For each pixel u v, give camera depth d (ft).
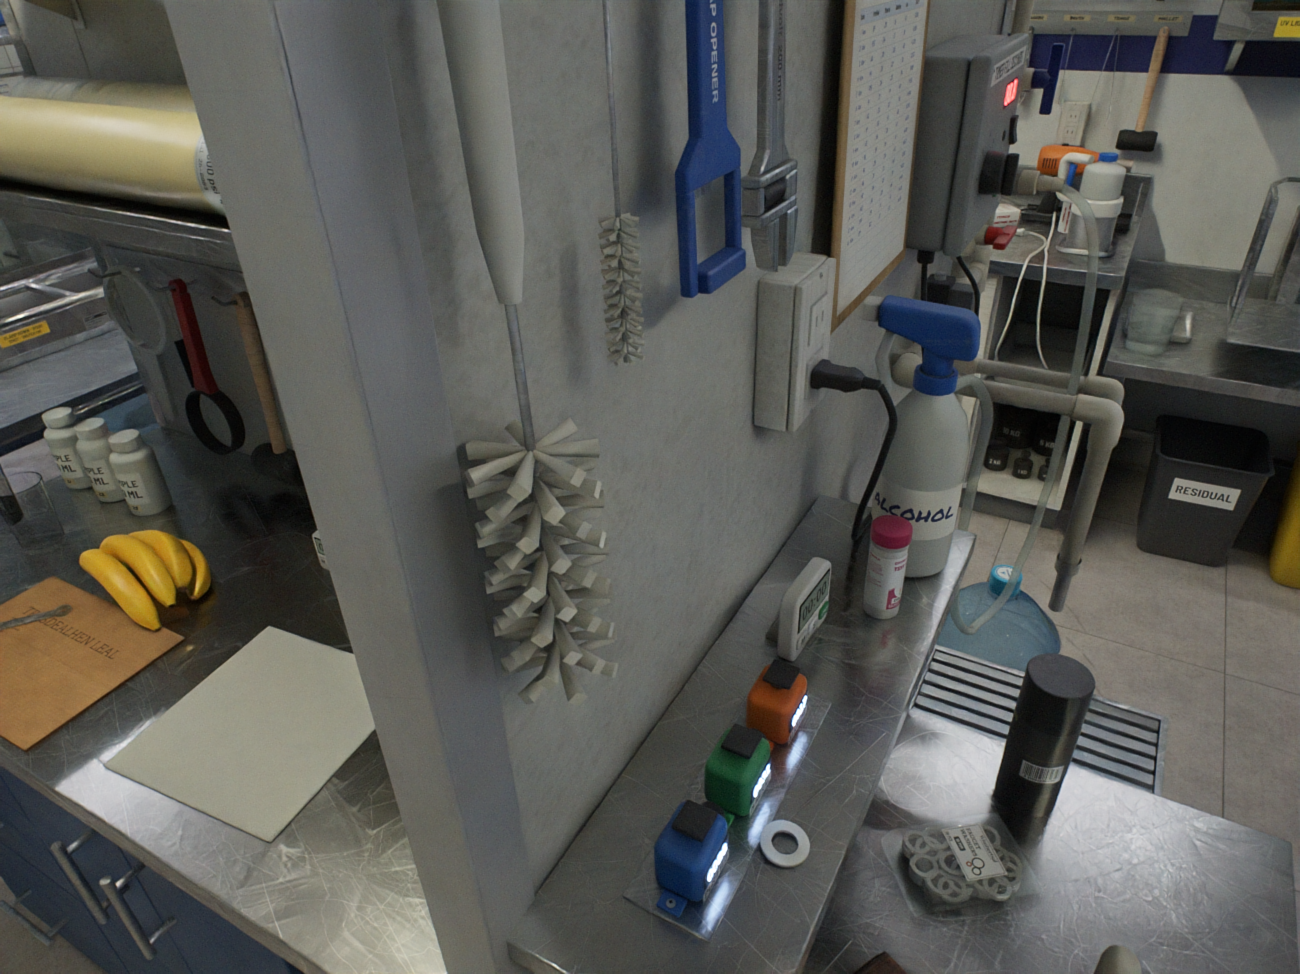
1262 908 2.604
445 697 1.312
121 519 4.587
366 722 3.326
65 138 3.066
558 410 1.414
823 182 2.263
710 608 2.289
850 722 2.116
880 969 2.447
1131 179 8.491
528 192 1.213
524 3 1.114
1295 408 8.815
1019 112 8.750
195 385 4.705
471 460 1.245
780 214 1.689
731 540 2.305
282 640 3.734
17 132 3.196
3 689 3.530
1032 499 8.746
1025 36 2.977
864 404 3.241
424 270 1.072
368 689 1.363
